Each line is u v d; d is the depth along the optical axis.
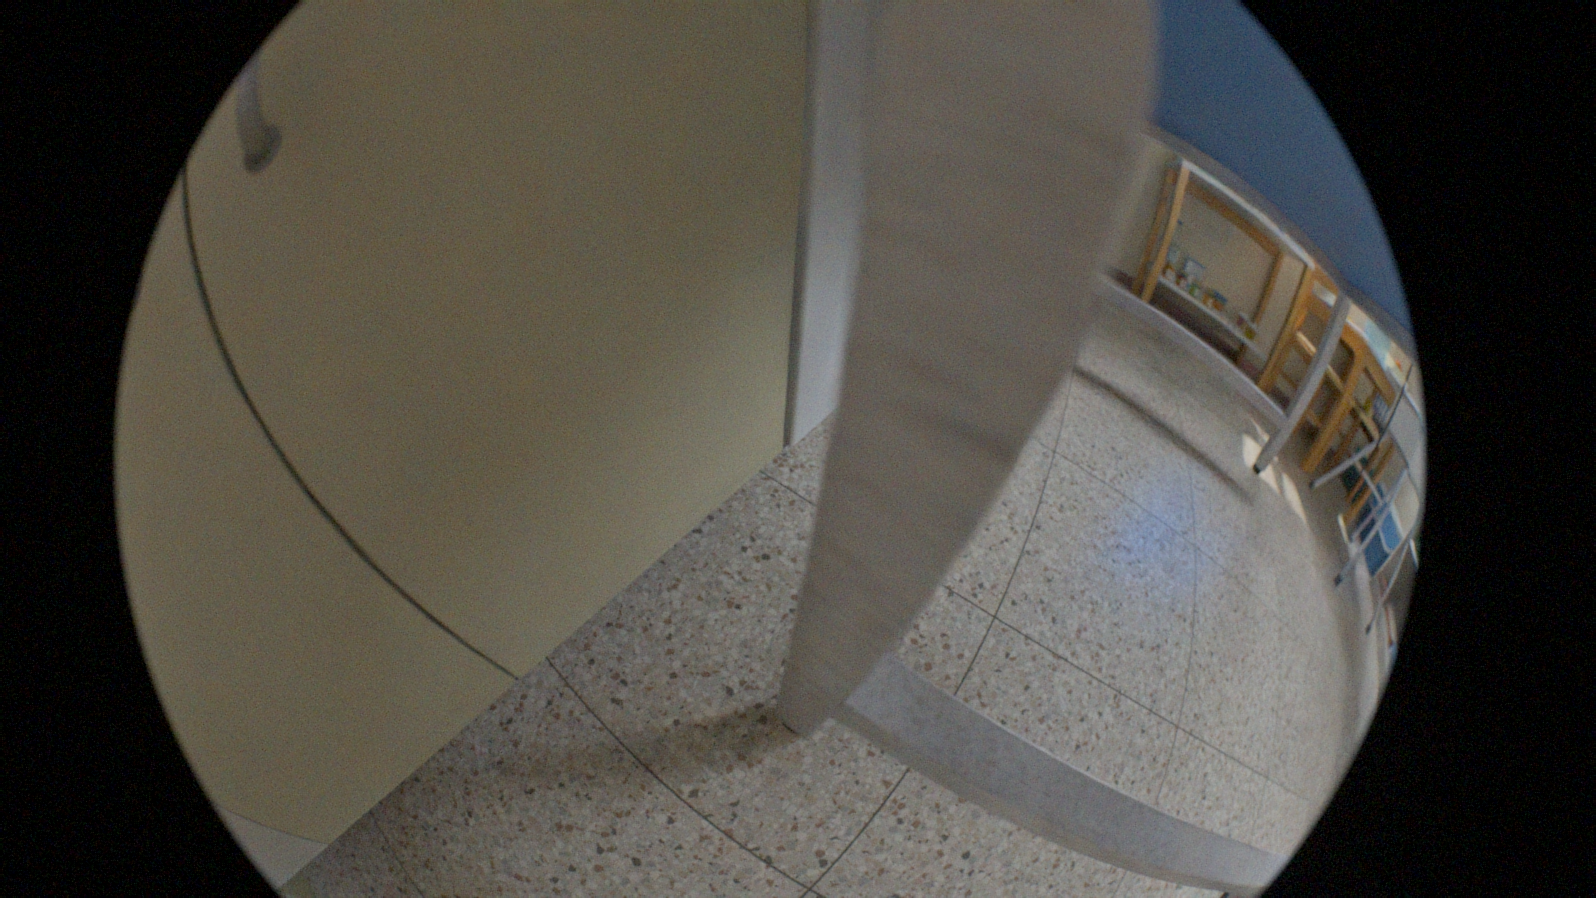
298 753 0.103
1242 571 0.475
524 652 0.312
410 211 0.114
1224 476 0.672
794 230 0.337
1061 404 0.810
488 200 0.143
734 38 0.176
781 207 0.308
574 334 0.228
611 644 0.453
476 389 0.190
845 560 0.136
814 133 0.275
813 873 0.279
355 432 0.136
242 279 0.052
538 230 0.174
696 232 0.259
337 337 0.110
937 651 0.457
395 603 0.186
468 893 0.189
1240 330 1.071
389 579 0.183
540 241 0.179
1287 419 0.533
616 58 0.140
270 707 0.088
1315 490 0.633
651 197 0.216
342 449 0.132
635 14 0.125
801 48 0.214
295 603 0.116
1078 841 0.140
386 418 0.150
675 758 0.367
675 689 0.423
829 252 0.380
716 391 0.369
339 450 0.130
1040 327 0.058
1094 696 0.387
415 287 0.135
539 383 0.224
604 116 0.160
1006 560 0.543
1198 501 0.615
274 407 0.090
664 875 0.269
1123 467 0.680
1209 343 1.375
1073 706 0.383
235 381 0.065
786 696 0.301
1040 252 0.051
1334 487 0.644
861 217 0.070
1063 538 0.566
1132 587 0.494
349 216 0.089
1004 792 0.174
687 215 0.245
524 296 0.188
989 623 0.478
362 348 0.124
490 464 0.219
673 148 0.205
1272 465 0.719
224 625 0.063
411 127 0.089
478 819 0.269
